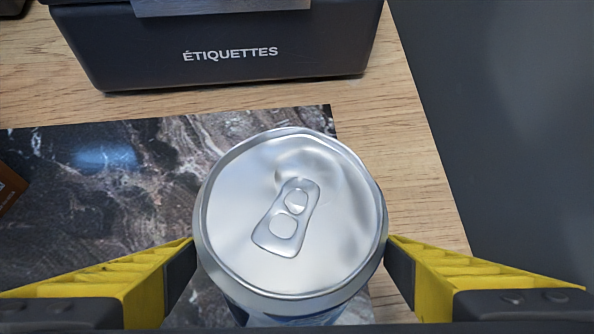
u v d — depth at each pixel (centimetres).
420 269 11.3
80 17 23.1
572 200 28.3
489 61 36.4
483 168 39.1
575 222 28.2
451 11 42.3
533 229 32.7
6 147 27.1
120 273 10.6
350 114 30.2
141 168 26.9
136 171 26.8
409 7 52.8
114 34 24.4
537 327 6.7
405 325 6.8
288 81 31.4
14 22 32.8
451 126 44.7
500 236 37.4
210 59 27.3
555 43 28.4
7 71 30.4
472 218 42.1
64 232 24.6
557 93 28.7
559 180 29.3
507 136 34.9
